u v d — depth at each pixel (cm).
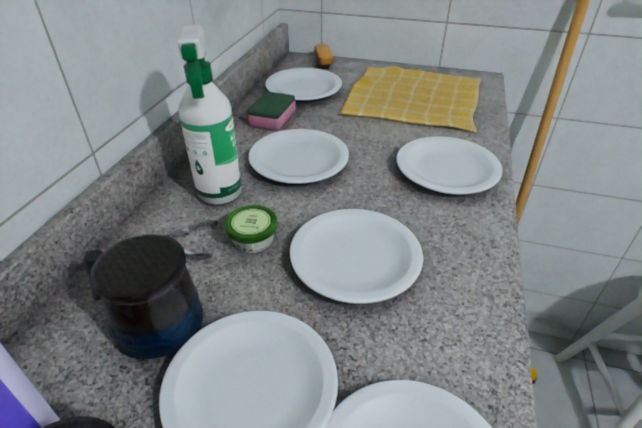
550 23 96.1
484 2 97.1
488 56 103.7
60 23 49.4
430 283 53.5
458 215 63.5
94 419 30.6
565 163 114.4
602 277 133.0
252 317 47.3
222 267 55.6
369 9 104.6
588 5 89.3
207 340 45.3
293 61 110.2
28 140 48.1
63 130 52.4
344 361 45.3
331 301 51.4
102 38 55.8
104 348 46.5
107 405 41.7
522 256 136.4
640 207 116.2
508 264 56.0
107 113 59.0
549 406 134.3
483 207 64.9
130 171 61.9
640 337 131.0
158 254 42.9
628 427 114.1
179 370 42.6
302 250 55.5
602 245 126.3
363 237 58.9
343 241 58.3
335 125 84.4
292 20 111.2
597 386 139.3
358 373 44.3
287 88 96.0
